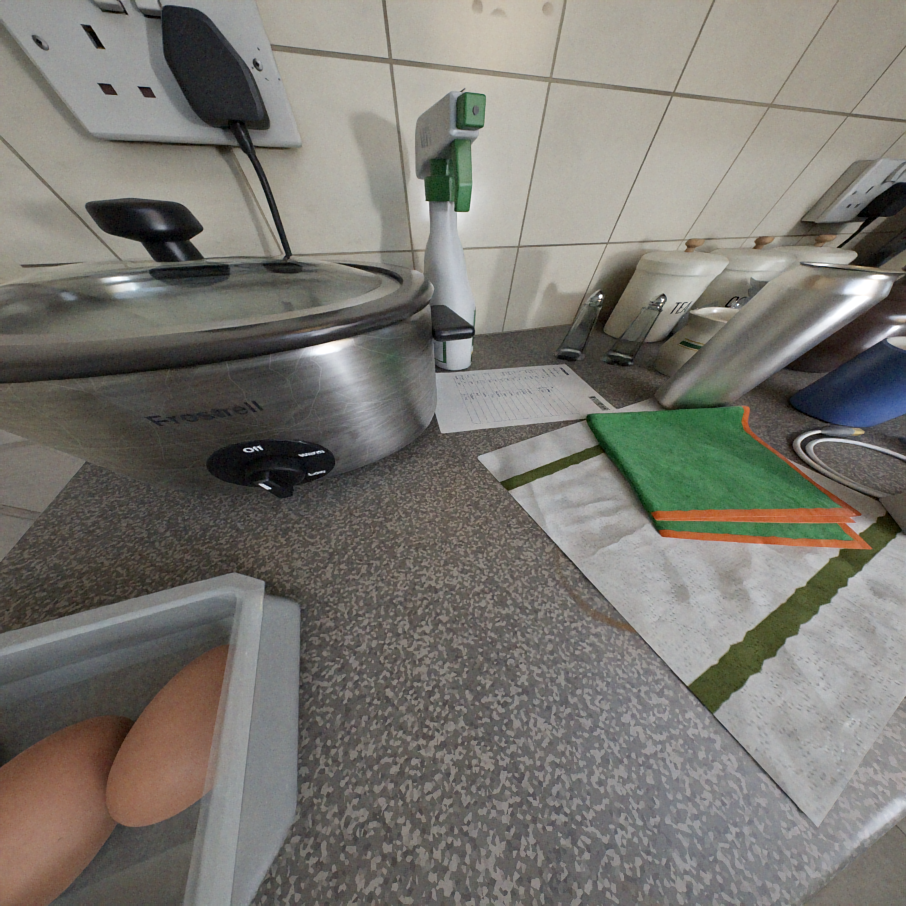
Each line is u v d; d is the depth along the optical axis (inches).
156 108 7.37
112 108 7.19
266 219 10.66
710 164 13.63
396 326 5.85
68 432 4.81
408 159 10.39
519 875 3.72
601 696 5.07
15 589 6.45
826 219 17.33
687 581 6.57
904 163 15.40
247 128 7.98
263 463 6.27
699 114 11.79
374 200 11.11
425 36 8.25
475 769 4.42
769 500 8.06
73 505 8.22
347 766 4.44
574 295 18.06
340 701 5.01
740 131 12.78
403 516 7.95
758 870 3.75
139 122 7.48
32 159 8.10
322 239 11.70
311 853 3.85
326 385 5.51
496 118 10.14
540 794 4.23
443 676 5.28
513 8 8.28
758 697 5.03
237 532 7.56
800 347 8.19
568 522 7.76
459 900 3.59
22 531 22.49
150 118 7.47
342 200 10.83
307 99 8.60
